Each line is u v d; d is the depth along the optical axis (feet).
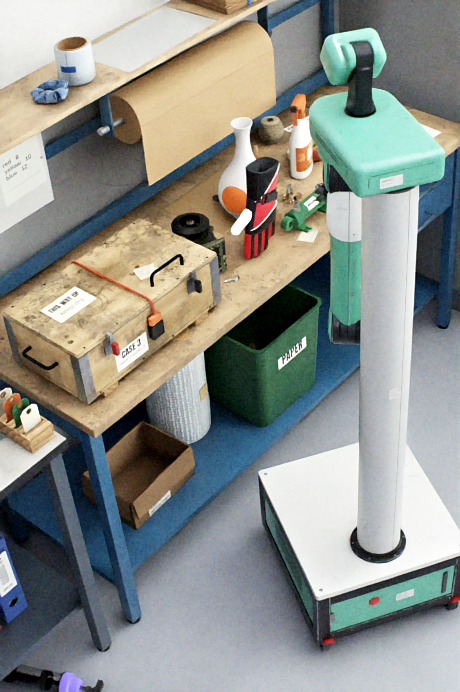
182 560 11.359
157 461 11.603
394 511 9.598
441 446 12.302
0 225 9.735
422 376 13.164
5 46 9.008
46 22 9.240
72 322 8.867
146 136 9.683
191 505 11.137
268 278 10.093
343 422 12.685
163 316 9.224
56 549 11.565
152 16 9.809
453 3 11.392
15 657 9.741
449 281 13.262
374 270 7.802
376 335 8.198
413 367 13.291
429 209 12.039
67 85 8.753
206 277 9.472
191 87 9.902
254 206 9.909
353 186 7.240
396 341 8.218
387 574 9.853
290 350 11.497
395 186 7.267
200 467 11.516
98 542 10.853
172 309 9.282
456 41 11.657
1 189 9.563
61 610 10.105
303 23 12.078
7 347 9.616
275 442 11.807
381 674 10.185
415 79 12.343
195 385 11.266
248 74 10.430
